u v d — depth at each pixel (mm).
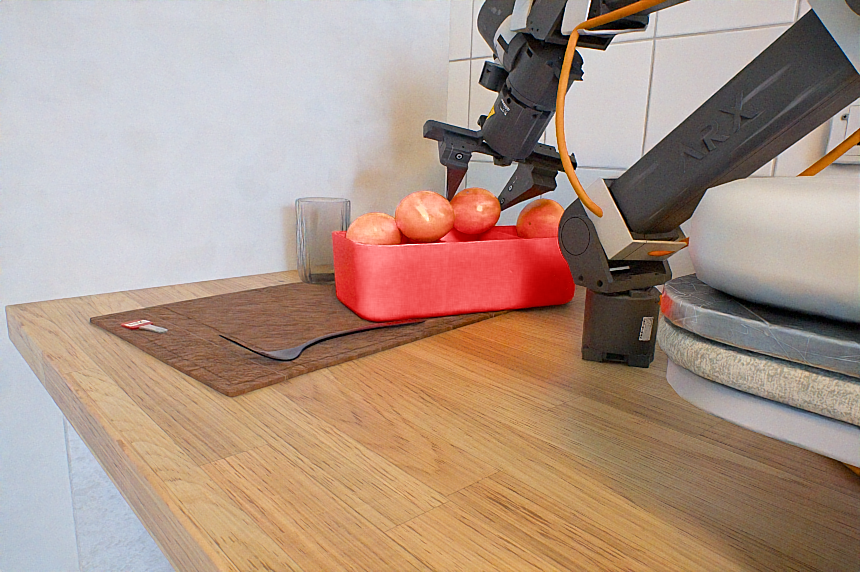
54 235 667
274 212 831
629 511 312
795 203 209
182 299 690
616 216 492
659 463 361
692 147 438
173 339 542
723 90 416
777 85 386
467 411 423
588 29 529
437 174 1009
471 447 373
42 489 706
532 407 432
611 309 512
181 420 398
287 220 846
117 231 707
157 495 319
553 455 366
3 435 670
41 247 661
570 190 840
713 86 684
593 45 560
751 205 221
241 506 307
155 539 333
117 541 753
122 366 487
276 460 352
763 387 215
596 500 321
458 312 638
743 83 404
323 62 838
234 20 750
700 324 231
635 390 468
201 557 280
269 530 289
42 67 633
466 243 617
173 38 709
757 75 396
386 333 577
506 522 300
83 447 707
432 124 623
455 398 444
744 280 224
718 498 326
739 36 658
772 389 213
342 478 335
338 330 582
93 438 414
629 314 509
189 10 715
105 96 675
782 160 642
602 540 289
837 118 593
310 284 762
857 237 194
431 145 990
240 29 757
